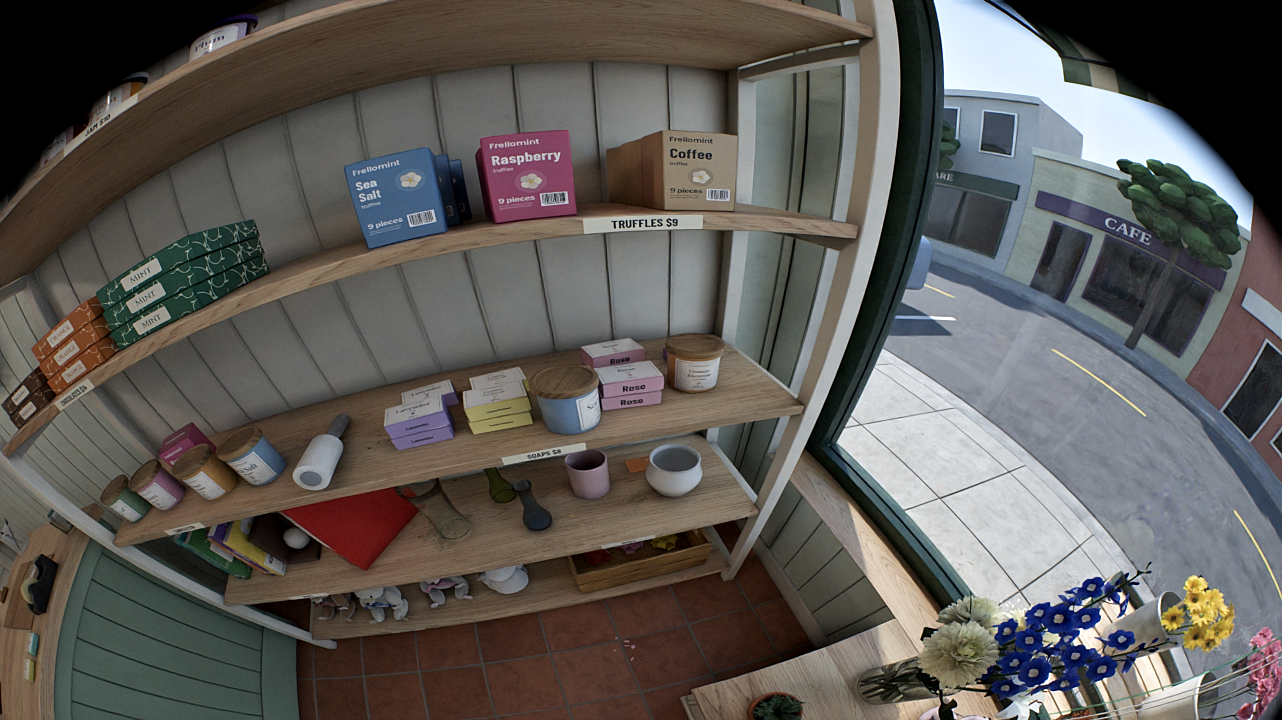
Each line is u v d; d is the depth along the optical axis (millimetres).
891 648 656
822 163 453
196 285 233
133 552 444
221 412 596
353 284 509
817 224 330
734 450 1207
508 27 126
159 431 551
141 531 418
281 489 490
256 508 464
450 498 921
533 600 1093
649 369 573
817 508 943
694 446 1032
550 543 821
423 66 192
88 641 282
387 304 562
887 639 672
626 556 1189
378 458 532
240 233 273
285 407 653
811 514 962
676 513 871
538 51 208
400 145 331
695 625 1153
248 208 315
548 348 738
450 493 933
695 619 1168
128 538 404
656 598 1229
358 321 569
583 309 683
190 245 196
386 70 173
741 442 1181
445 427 537
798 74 300
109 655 320
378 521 772
